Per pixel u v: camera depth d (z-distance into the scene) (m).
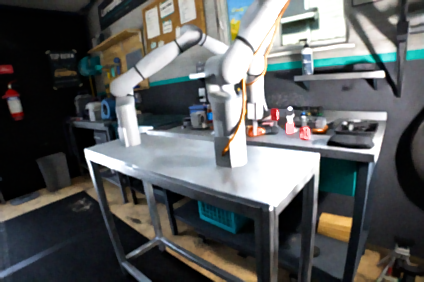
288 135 1.035
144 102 2.631
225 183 0.586
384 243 1.282
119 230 1.916
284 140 0.963
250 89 0.932
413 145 0.909
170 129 1.503
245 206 0.514
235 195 0.522
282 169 0.629
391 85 1.069
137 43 2.402
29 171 2.878
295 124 1.232
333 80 1.263
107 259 1.555
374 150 0.719
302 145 0.869
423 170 0.898
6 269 1.484
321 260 1.114
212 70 0.626
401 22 0.595
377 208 1.267
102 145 1.192
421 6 0.908
